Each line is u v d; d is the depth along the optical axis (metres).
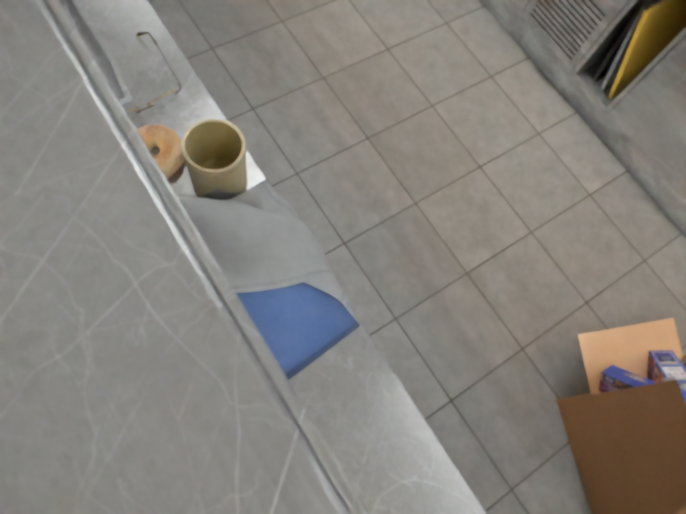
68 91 0.172
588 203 1.907
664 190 1.891
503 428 1.581
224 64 1.909
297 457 0.142
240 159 0.657
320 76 1.947
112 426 0.139
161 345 0.148
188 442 0.140
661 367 1.377
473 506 0.643
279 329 0.677
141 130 0.736
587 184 1.936
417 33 2.083
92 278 0.152
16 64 0.173
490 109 1.999
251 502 0.137
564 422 1.600
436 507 0.637
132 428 0.139
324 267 0.720
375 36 2.050
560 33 1.869
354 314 0.709
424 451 0.659
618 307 1.775
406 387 1.585
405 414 0.671
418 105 1.960
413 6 2.131
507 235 1.816
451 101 1.987
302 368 0.670
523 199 1.876
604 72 1.911
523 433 1.584
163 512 0.133
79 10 0.232
